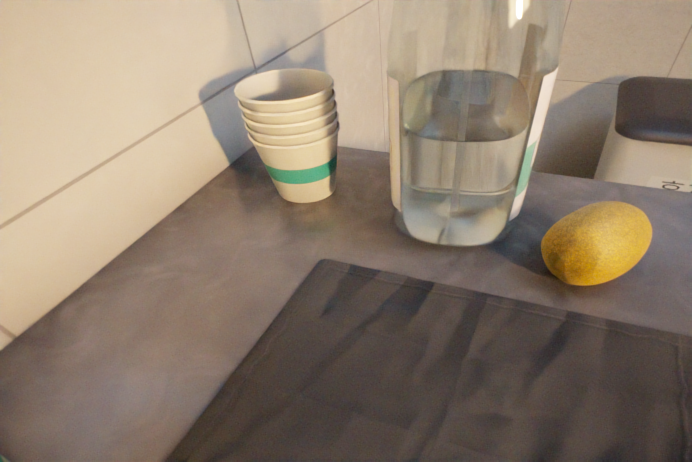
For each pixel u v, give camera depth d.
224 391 0.198
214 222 0.293
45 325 0.235
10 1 0.189
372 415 0.185
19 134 0.206
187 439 0.182
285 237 0.277
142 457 0.178
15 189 0.211
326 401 0.191
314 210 0.296
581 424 0.176
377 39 0.538
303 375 0.202
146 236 0.287
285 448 0.177
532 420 0.179
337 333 0.218
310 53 0.412
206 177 0.331
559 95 1.236
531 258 0.250
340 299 0.235
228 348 0.216
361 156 0.345
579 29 1.097
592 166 1.363
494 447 0.172
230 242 0.277
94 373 0.210
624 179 0.955
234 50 0.320
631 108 0.920
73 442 0.185
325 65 0.443
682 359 0.195
